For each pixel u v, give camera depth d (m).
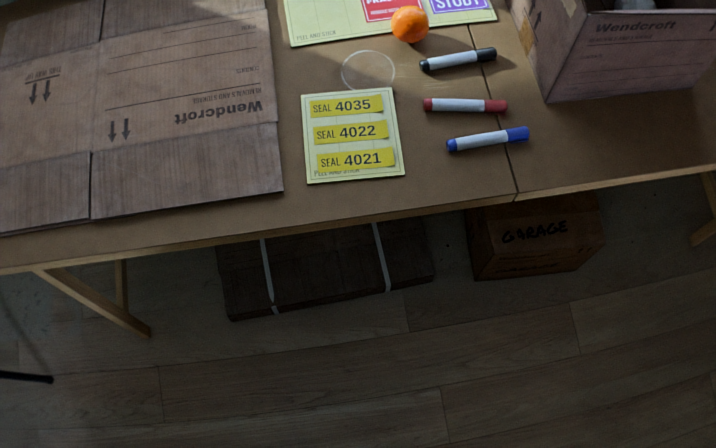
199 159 0.872
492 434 1.449
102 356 1.484
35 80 0.923
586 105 0.943
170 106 0.905
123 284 1.369
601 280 1.610
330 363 1.508
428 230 1.651
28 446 1.371
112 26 0.965
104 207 0.838
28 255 0.816
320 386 1.485
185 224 0.845
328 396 1.476
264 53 0.945
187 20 0.970
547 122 0.927
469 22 0.992
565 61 0.831
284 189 0.870
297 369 1.499
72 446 1.384
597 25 0.755
